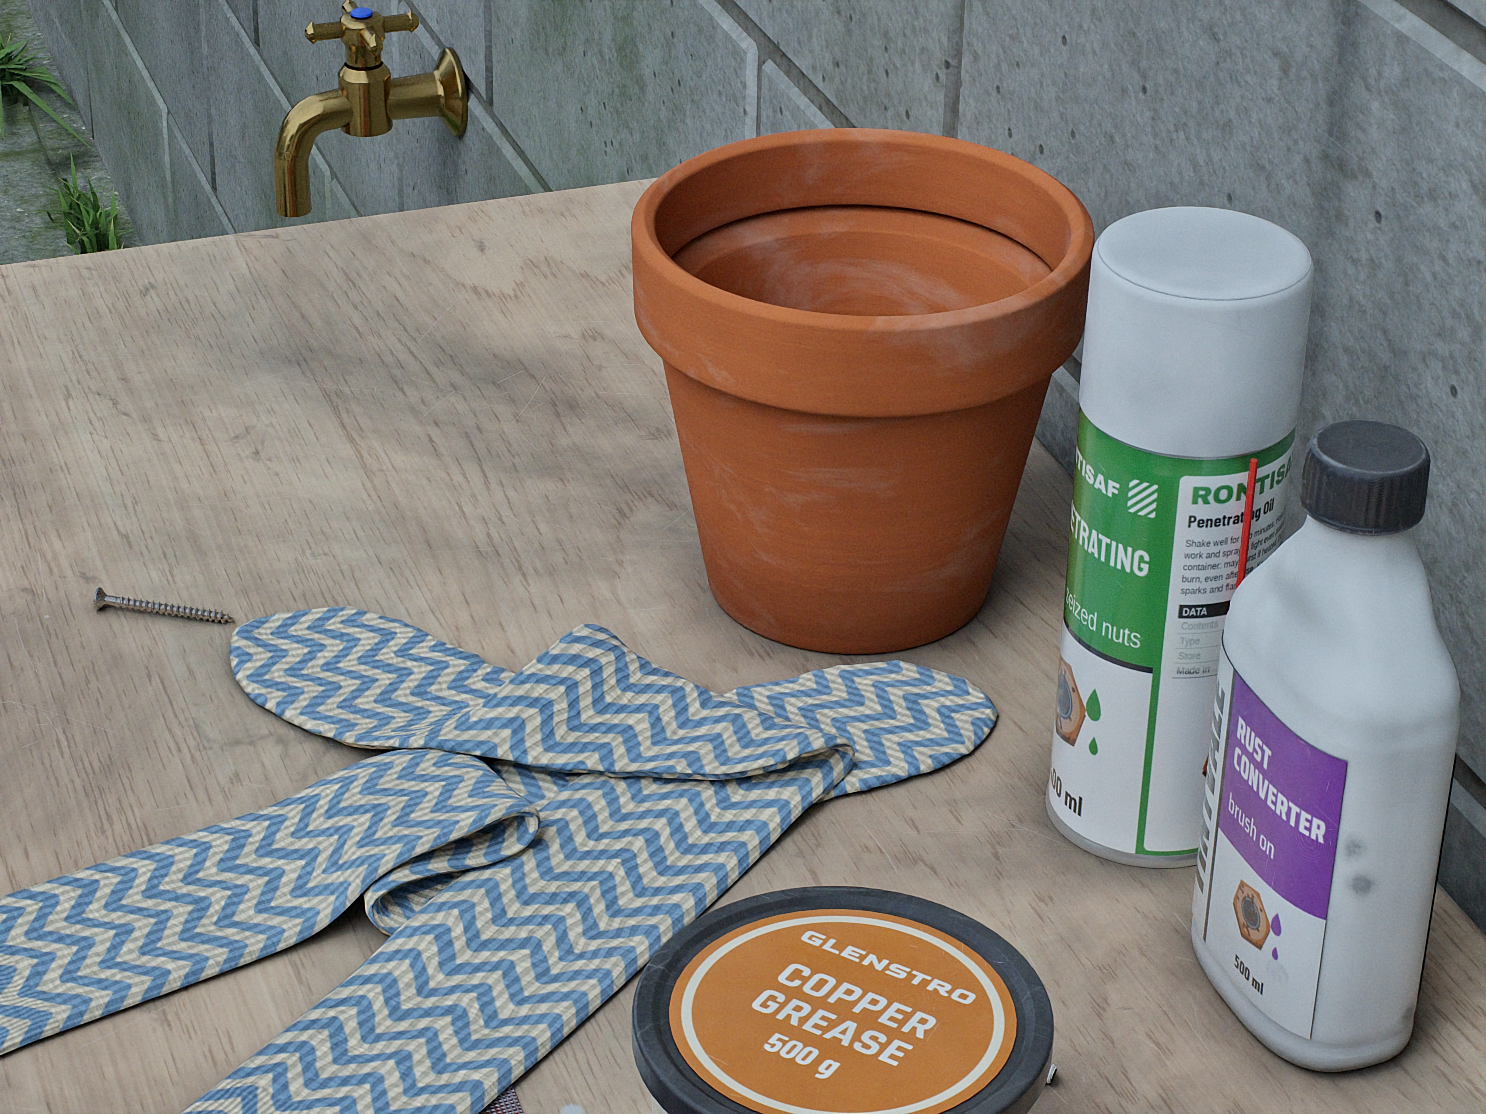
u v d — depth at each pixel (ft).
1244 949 3.145
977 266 3.839
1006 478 3.684
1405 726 2.931
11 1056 3.123
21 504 4.004
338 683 3.657
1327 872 3.010
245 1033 3.159
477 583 3.868
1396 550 2.942
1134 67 3.853
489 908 3.292
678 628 3.792
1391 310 3.384
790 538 3.650
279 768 3.538
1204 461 3.175
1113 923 3.332
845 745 3.511
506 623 3.794
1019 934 3.314
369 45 6.630
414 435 4.170
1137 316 3.122
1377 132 3.353
